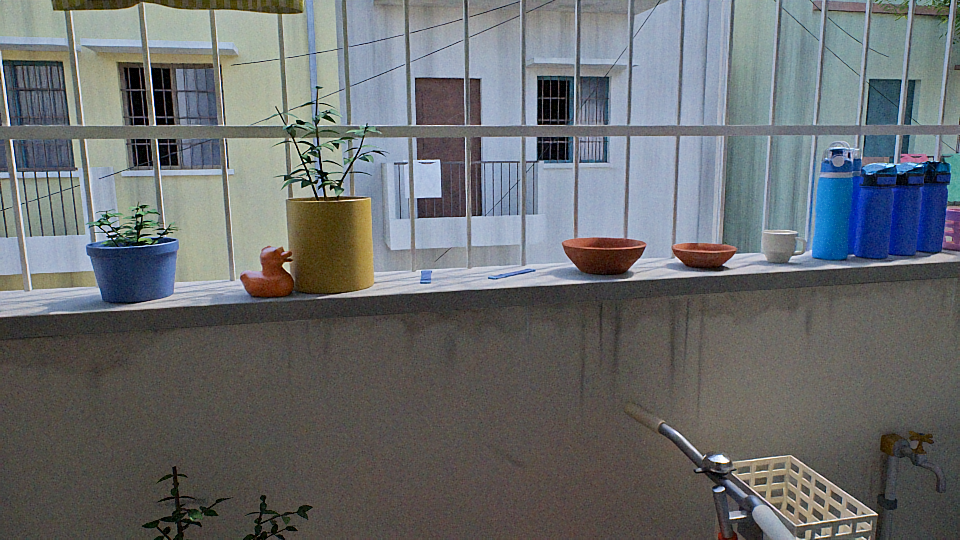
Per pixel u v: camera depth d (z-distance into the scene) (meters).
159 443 1.215
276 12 0.979
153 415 1.204
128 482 1.213
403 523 1.354
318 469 1.293
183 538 1.254
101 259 1.139
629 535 1.486
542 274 1.393
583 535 1.458
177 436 1.220
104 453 1.195
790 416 1.534
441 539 1.380
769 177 1.608
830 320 1.515
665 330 1.420
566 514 1.439
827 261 1.517
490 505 1.393
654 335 1.416
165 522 1.241
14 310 1.115
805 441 1.556
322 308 1.193
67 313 1.097
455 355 1.319
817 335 1.514
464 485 1.371
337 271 1.216
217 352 1.211
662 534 1.506
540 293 1.285
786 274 1.408
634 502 1.475
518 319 1.337
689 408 1.467
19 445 1.160
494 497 1.392
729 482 1.169
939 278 1.507
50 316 1.091
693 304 1.425
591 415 1.413
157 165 1.290
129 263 1.142
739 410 1.499
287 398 1.255
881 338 1.557
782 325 1.487
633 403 1.382
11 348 1.131
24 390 1.147
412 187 1.412
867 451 1.605
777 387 1.512
